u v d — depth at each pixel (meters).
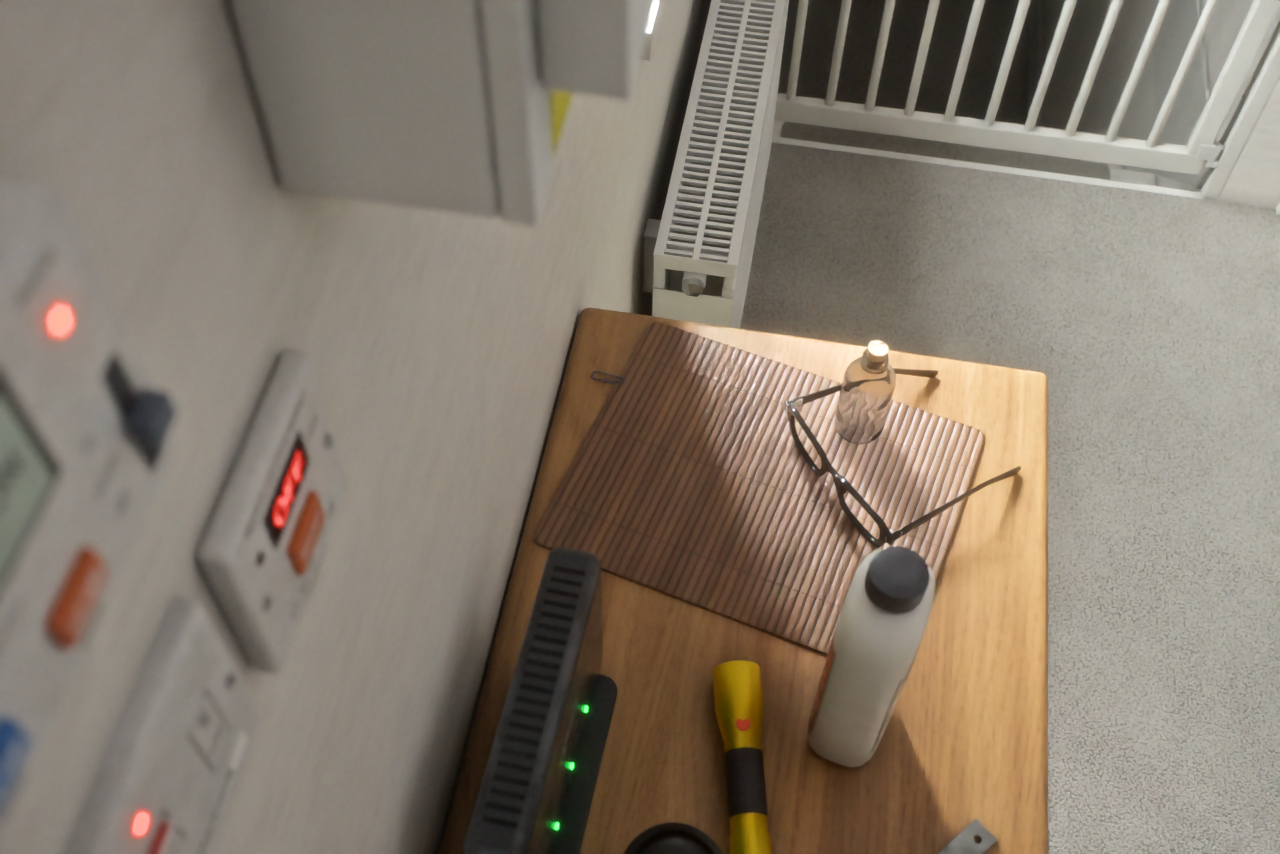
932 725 0.933
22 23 0.288
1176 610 1.886
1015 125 2.326
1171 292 2.228
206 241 0.396
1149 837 1.699
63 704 0.352
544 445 1.081
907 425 1.078
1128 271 2.254
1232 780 1.744
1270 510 1.984
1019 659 0.963
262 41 0.392
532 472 1.043
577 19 0.380
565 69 0.396
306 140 0.422
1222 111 2.209
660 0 1.152
